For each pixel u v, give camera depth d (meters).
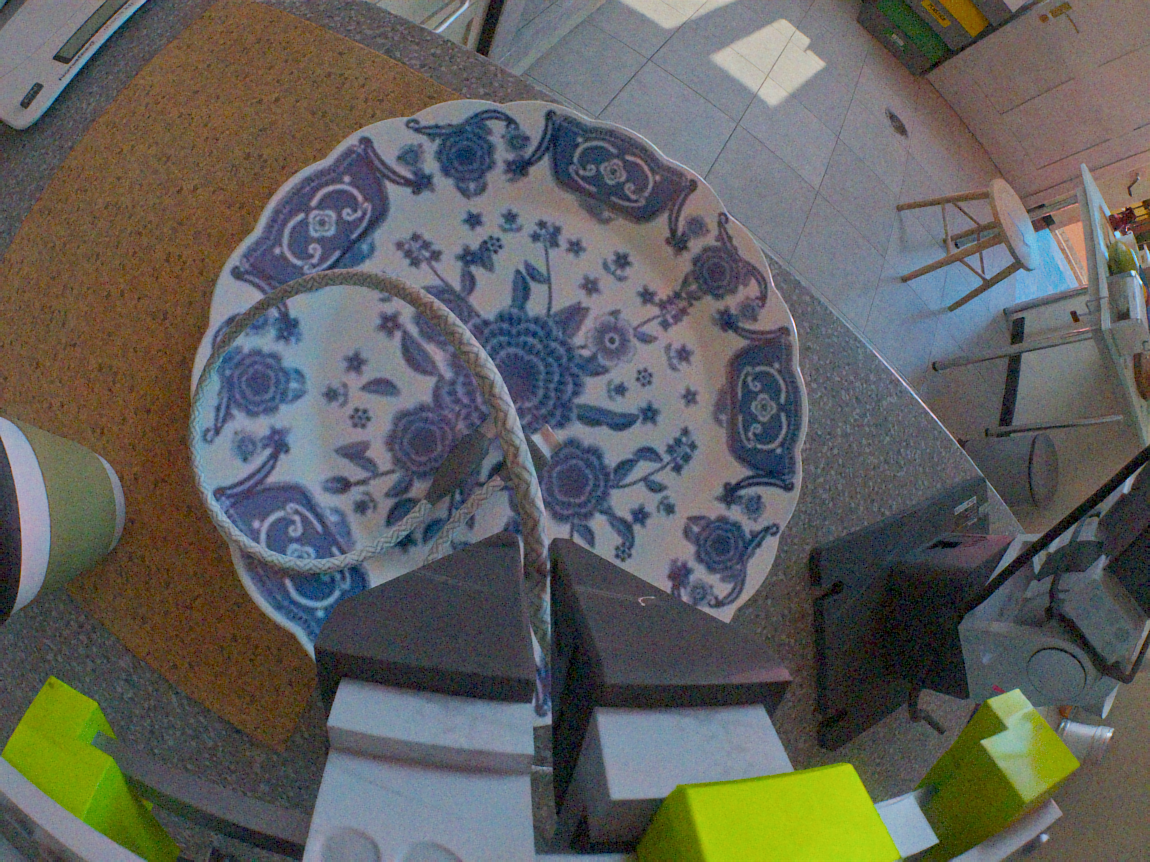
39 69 0.121
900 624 0.255
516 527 0.207
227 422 0.164
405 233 0.199
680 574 0.222
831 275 1.467
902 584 0.254
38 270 0.147
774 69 1.511
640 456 0.226
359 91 0.205
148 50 0.167
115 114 0.160
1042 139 1.670
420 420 0.198
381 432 0.193
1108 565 0.123
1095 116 1.280
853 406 0.277
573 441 0.217
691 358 0.237
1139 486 0.130
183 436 0.174
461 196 0.206
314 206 0.179
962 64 1.678
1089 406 1.315
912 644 0.245
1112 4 0.667
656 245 0.233
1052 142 1.631
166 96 0.171
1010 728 0.054
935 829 0.052
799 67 1.559
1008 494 1.365
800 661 0.254
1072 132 1.478
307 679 0.181
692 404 0.236
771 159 1.442
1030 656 0.165
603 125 0.218
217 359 0.154
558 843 0.064
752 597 0.247
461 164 0.202
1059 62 1.225
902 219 1.629
